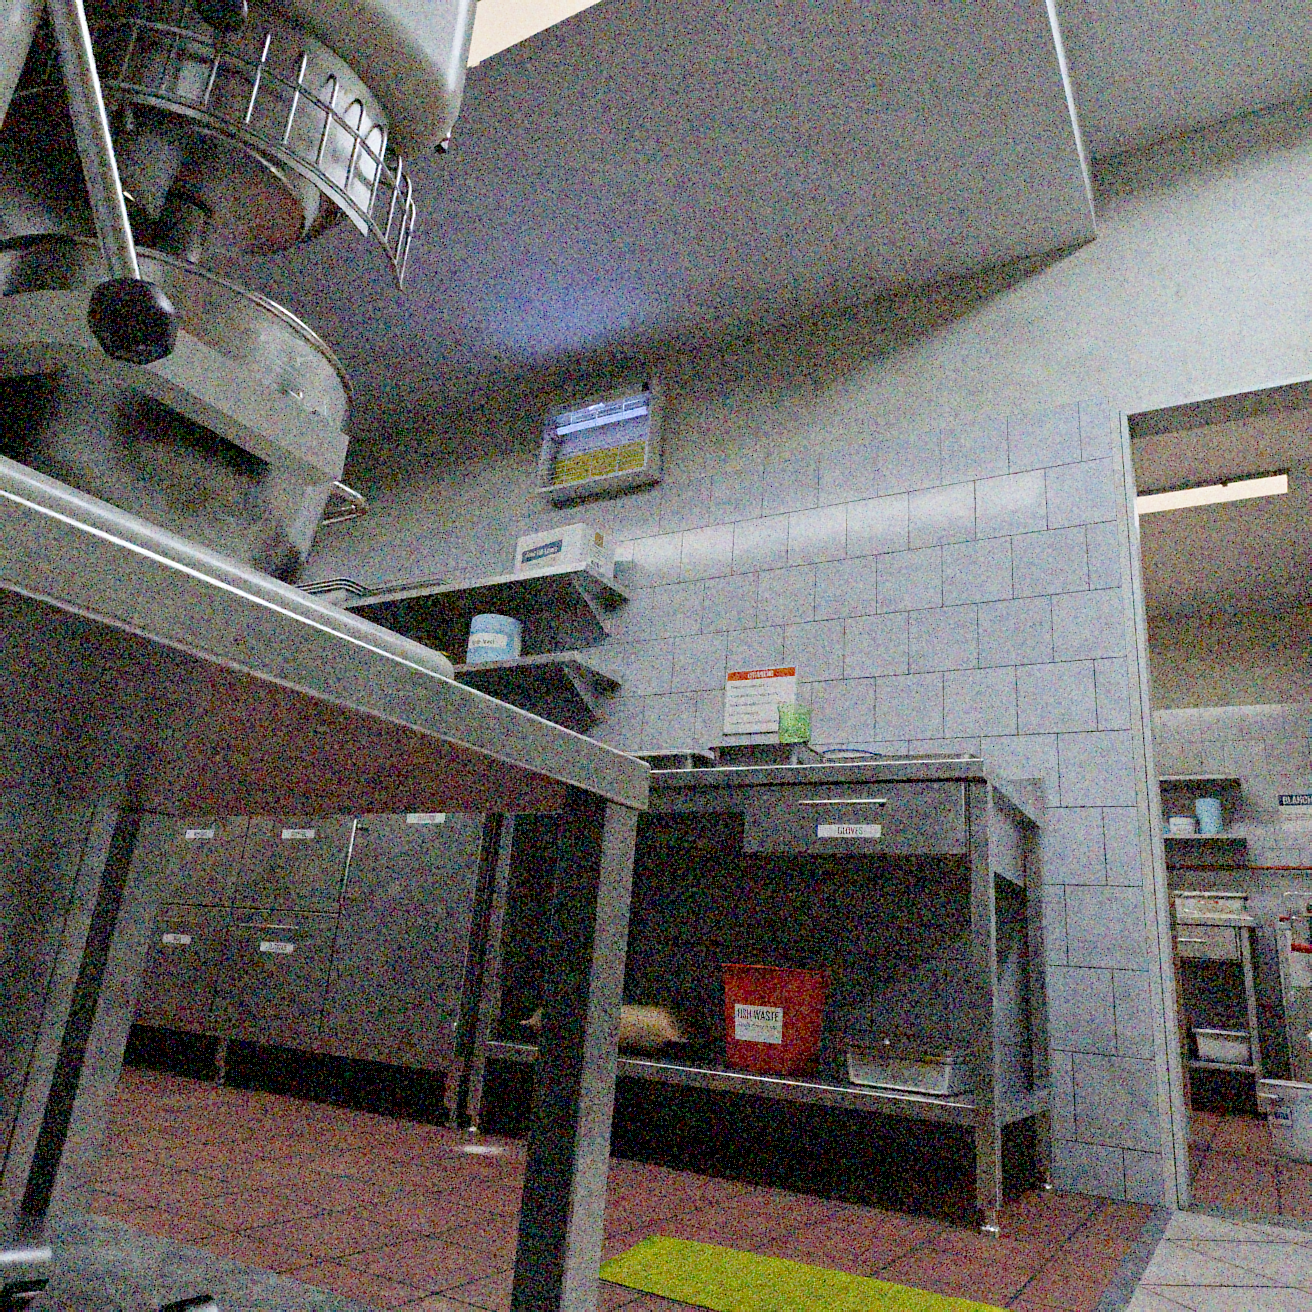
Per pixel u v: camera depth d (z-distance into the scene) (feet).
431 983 8.670
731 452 11.682
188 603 1.349
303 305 12.241
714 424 11.941
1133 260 9.883
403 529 14.235
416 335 12.649
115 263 1.481
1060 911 8.409
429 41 2.514
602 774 2.188
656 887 10.413
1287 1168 10.060
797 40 8.289
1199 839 17.549
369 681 1.620
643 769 2.340
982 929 6.617
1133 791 8.409
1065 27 9.041
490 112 9.238
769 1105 9.136
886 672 9.855
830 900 9.436
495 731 1.884
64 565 1.209
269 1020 9.504
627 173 9.812
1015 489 9.762
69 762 2.329
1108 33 9.064
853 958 9.161
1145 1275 5.463
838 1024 9.047
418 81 2.500
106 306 1.451
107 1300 2.162
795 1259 5.204
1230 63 9.252
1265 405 9.111
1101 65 9.376
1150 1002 7.884
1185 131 10.000
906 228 10.221
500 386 13.617
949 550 9.914
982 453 10.057
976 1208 6.865
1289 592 18.029
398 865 9.281
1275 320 9.015
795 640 10.478
